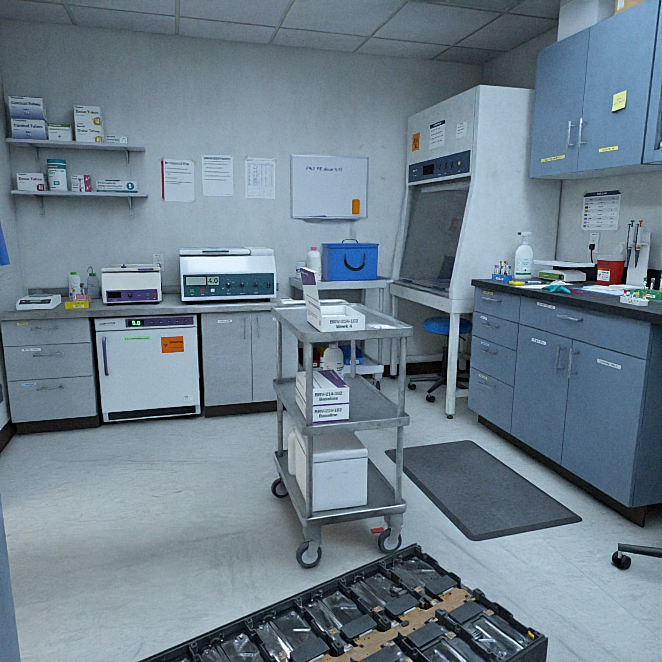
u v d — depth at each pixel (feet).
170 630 5.347
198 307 10.438
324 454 6.217
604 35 8.373
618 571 6.296
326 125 12.694
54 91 11.037
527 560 6.494
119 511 7.554
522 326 9.070
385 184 13.365
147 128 11.644
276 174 12.584
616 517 7.464
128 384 10.505
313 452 6.248
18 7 9.994
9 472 8.719
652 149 7.638
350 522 7.304
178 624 5.428
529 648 4.500
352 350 7.841
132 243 11.993
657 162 7.645
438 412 11.617
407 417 6.199
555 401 8.359
